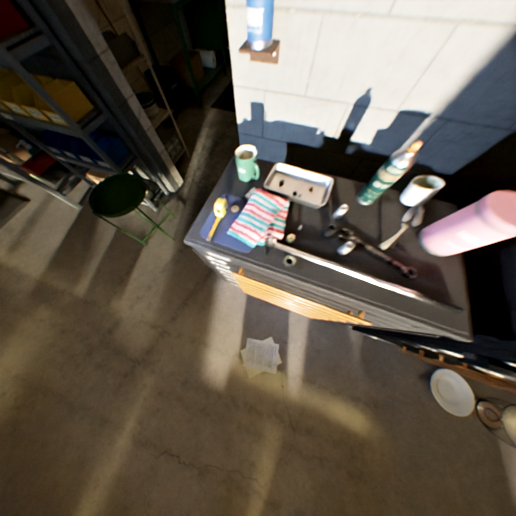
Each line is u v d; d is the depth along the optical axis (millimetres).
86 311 1367
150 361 1213
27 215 1778
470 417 1035
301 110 722
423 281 450
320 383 1128
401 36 475
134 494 957
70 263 1541
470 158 663
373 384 1115
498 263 503
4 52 684
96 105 1066
